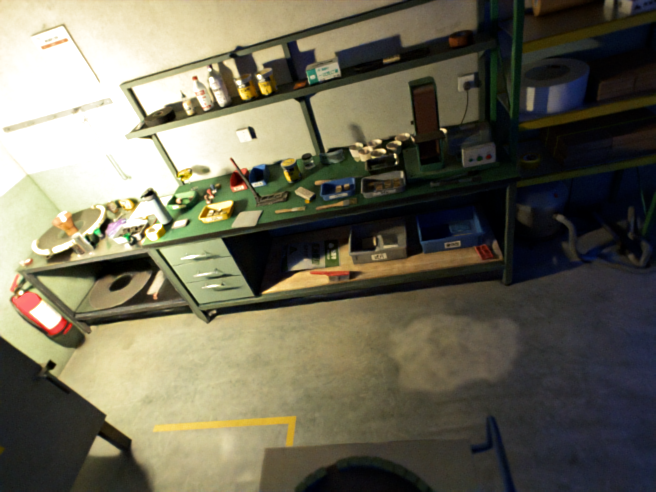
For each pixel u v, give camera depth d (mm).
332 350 2475
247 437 2189
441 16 2113
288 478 1189
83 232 2791
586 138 2127
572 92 1944
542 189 2420
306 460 1215
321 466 1190
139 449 2311
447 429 1943
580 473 1671
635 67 1949
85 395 2738
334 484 1140
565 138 2179
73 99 2550
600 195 2793
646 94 1917
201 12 2169
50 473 1760
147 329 3083
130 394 2639
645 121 2102
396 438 1975
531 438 1817
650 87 1931
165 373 2696
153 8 2170
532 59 2228
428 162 2199
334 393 2250
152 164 2844
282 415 2233
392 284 2757
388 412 2085
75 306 3186
